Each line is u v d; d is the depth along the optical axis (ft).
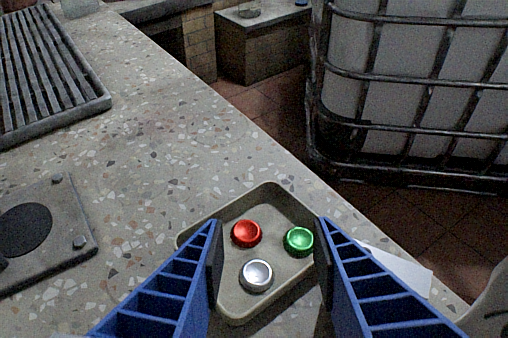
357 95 3.959
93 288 1.016
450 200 4.284
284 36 6.718
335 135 4.442
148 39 2.397
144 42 2.365
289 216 1.137
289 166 1.333
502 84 3.291
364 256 0.318
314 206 1.172
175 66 2.049
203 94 1.785
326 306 0.336
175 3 5.778
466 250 3.721
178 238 1.065
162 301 0.293
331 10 3.559
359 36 3.543
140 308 0.304
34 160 1.515
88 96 1.753
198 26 6.287
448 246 3.791
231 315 0.848
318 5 4.342
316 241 0.402
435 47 3.347
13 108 1.858
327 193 1.208
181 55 6.670
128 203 1.273
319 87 4.446
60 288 1.023
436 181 4.560
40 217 1.205
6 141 1.575
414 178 4.656
